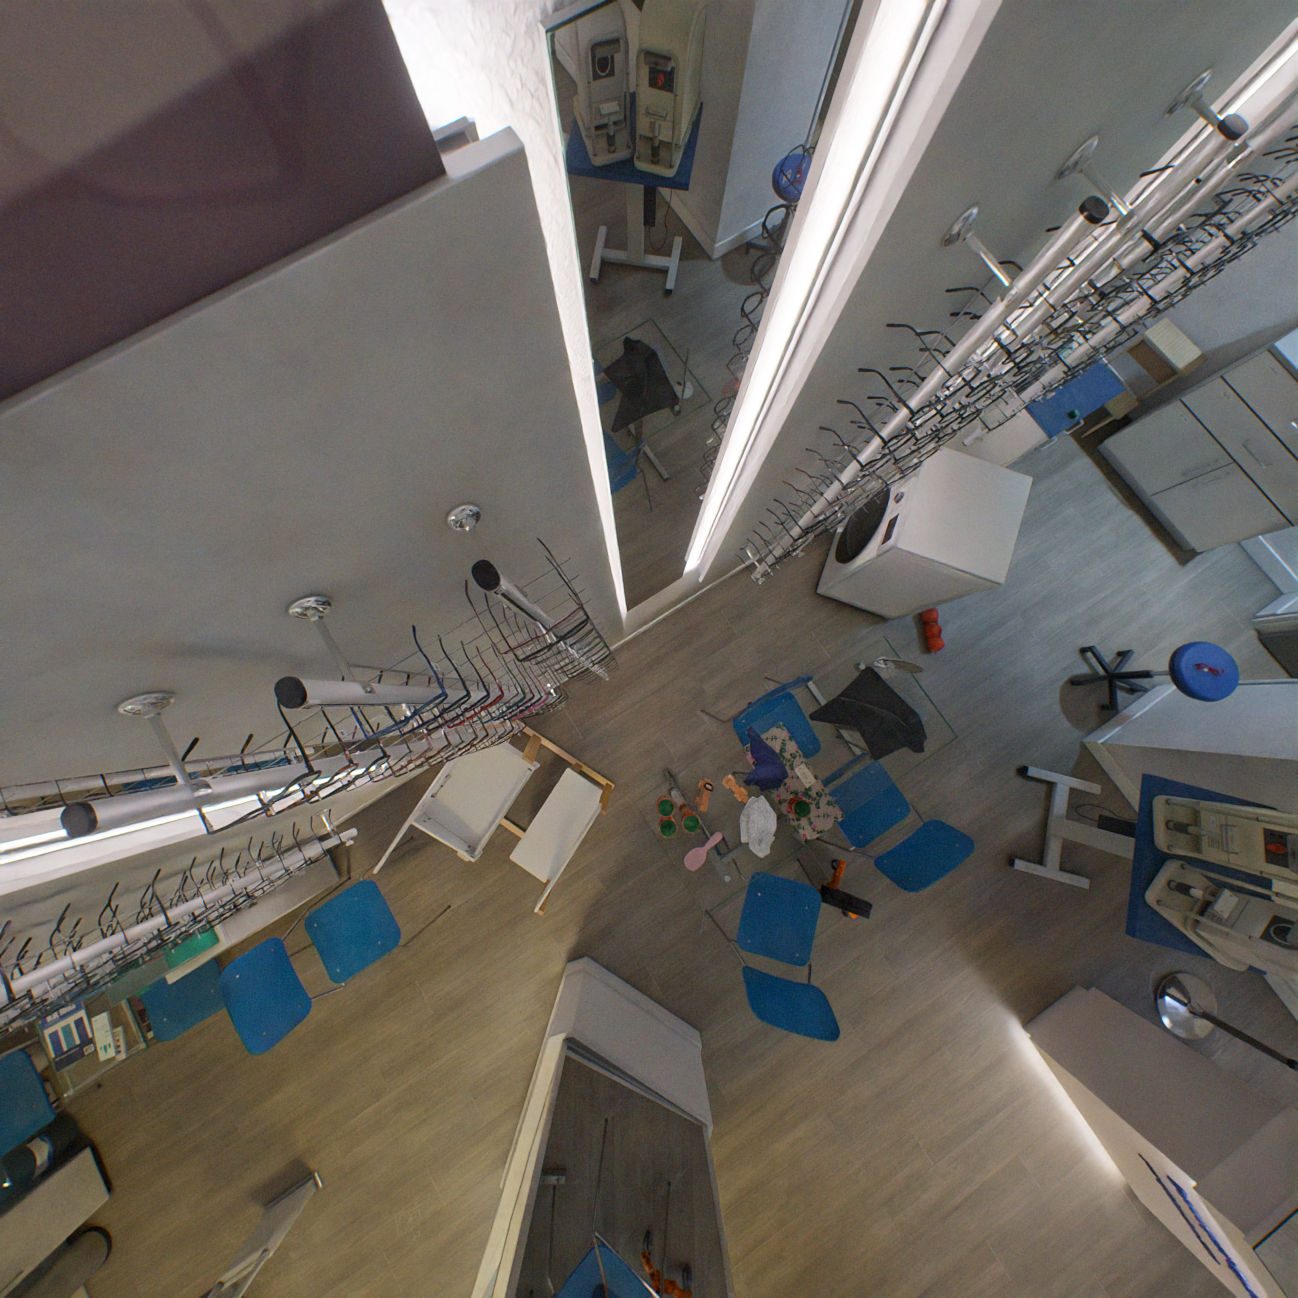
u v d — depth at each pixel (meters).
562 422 0.444
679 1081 1.986
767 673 2.661
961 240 0.544
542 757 2.586
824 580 2.623
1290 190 0.917
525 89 0.273
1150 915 1.803
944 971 2.430
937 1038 2.383
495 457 0.433
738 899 2.479
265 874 1.210
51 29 0.143
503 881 2.489
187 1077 2.345
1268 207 0.949
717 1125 2.321
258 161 0.190
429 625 0.689
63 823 0.351
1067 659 2.679
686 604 2.720
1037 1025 2.360
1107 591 2.740
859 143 0.451
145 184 0.179
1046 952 2.445
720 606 2.719
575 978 2.282
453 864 2.501
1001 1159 2.303
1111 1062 2.039
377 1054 2.363
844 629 2.701
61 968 0.783
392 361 0.292
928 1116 2.330
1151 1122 1.806
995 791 2.567
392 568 0.498
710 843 1.792
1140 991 2.419
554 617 1.051
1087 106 0.479
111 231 0.184
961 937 2.455
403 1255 2.235
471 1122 2.319
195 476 0.285
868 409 1.017
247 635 0.456
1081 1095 2.111
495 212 0.251
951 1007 2.405
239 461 0.292
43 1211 2.054
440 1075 2.350
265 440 0.290
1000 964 2.436
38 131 0.157
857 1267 2.234
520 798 2.553
